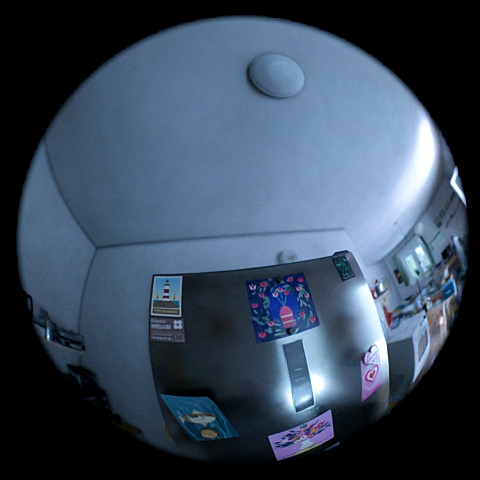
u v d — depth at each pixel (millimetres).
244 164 771
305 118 545
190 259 1083
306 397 133
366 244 2061
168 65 197
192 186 825
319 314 261
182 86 334
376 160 728
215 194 907
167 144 574
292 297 288
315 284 310
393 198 1134
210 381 164
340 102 411
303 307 273
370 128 503
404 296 2550
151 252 1081
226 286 296
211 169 762
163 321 227
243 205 1020
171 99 377
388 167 764
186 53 162
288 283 309
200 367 181
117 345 532
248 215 1104
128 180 655
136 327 674
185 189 830
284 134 634
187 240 1197
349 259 364
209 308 262
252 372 183
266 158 755
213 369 182
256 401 138
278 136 644
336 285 308
